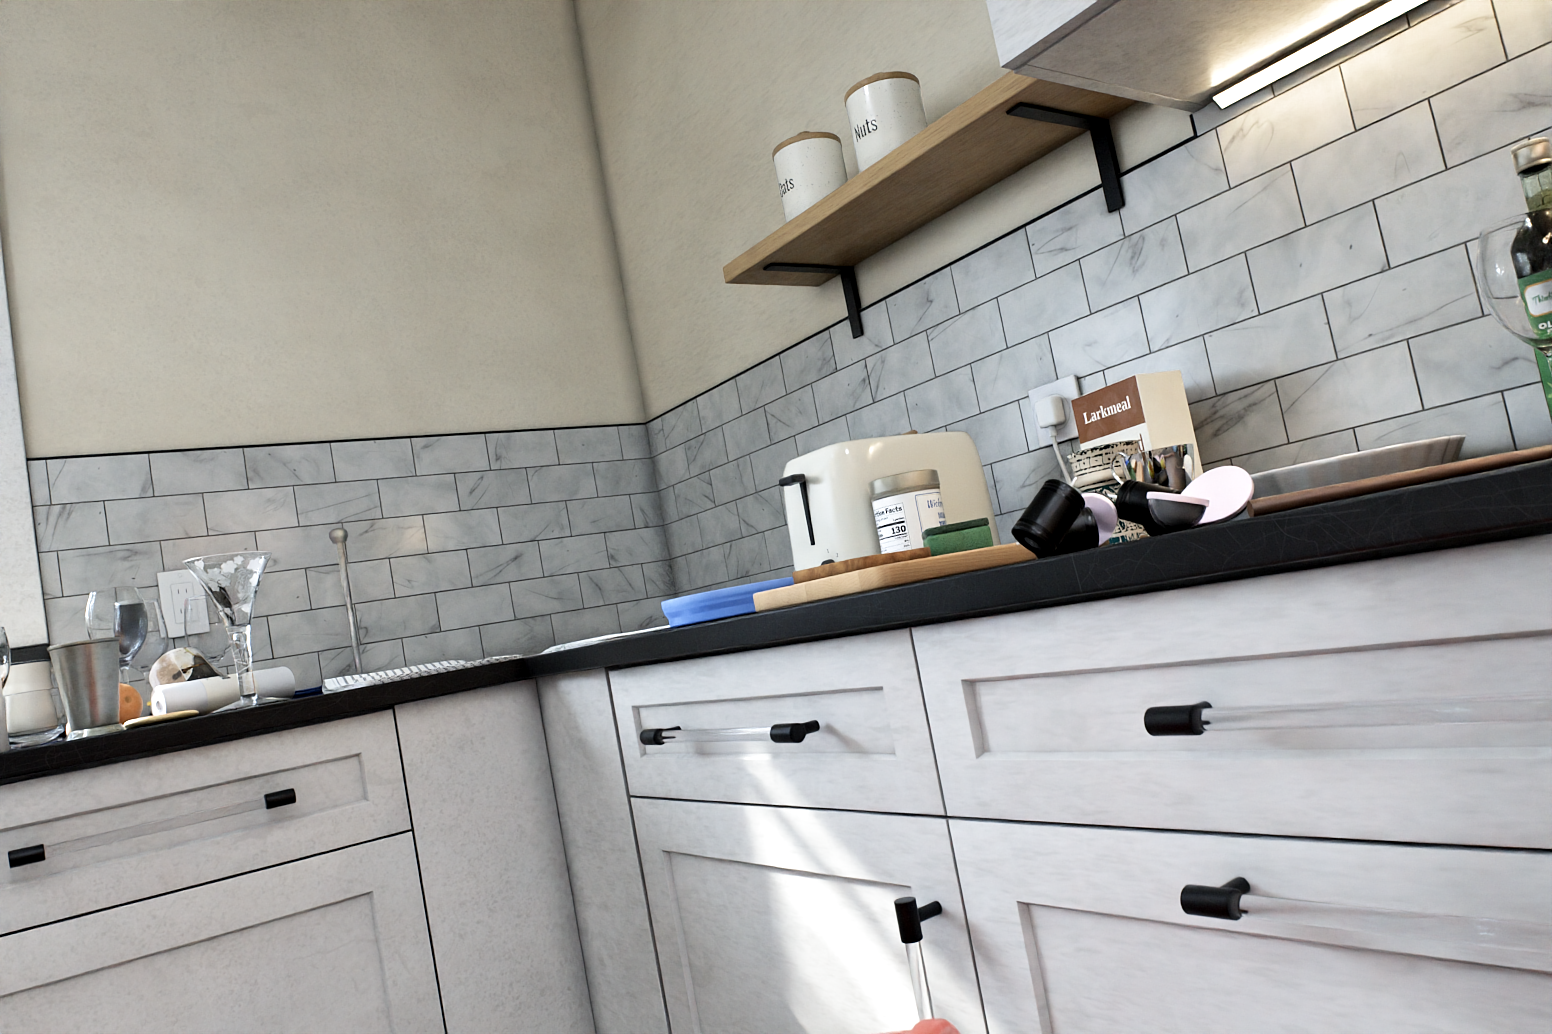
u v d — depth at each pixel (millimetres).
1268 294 1260
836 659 1006
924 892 940
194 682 1545
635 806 1366
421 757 1470
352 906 1393
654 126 2322
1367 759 618
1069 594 752
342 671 2001
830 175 1703
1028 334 1554
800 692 1057
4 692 1596
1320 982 661
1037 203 1526
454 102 2339
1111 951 790
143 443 1884
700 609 1250
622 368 2464
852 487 1336
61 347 1836
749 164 2062
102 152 1924
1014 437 1595
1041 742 825
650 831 1340
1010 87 1293
